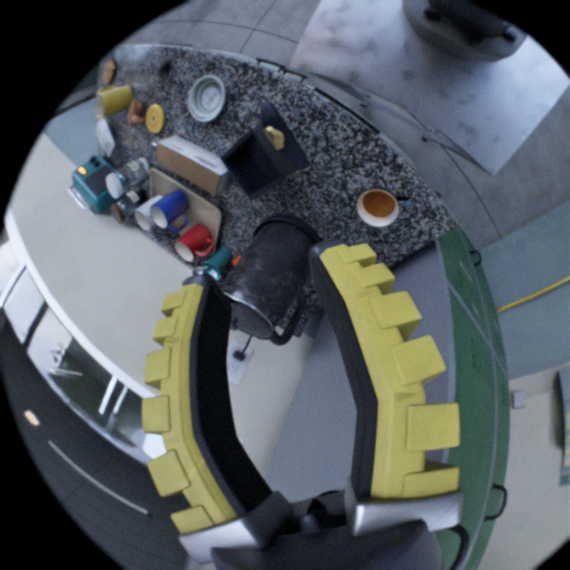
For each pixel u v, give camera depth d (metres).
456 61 0.084
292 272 0.352
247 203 0.379
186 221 0.415
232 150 0.250
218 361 0.055
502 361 0.499
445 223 0.297
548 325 0.506
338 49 0.117
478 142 0.174
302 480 0.268
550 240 0.594
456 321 0.272
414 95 0.156
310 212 0.366
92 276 0.294
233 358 0.505
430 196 0.270
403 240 0.357
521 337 0.612
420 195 0.276
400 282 0.400
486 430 0.243
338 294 0.053
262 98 0.192
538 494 0.179
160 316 0.419
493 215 0.854
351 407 0.307
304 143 0.255
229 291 0.285
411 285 0.363
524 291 0.683
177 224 0.475
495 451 0.261
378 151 0.239
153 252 0.448
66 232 0.220
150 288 0.419
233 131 0.245
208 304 0.055
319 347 0.544
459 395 0.203
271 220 0.379
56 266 0.192
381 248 0.388
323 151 0.261
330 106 0.195
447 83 0.120
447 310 0.260
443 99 0.144
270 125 0.152
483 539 0.144
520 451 0.359
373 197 0.282
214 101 0.185
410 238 0.348
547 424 0.327
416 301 0.327
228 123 0.231
